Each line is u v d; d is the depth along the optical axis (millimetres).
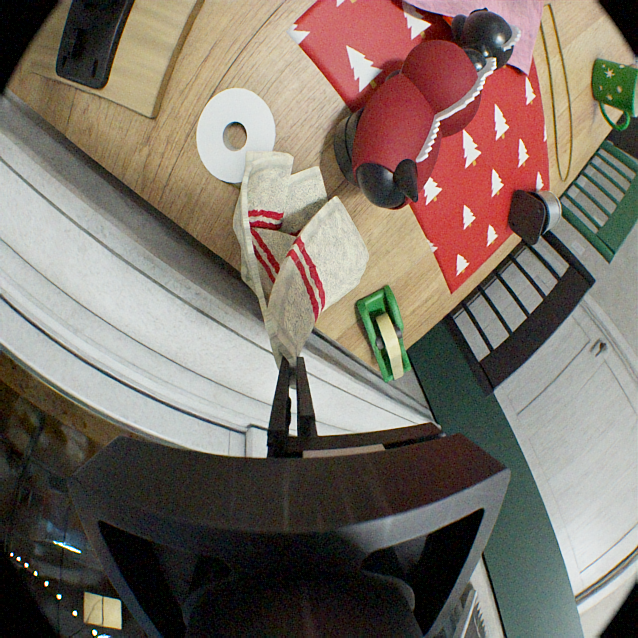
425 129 120
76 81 62
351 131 154
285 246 213
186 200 196
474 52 91
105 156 132
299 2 107
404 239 286
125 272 173
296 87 158
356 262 213
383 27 128
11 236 78
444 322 552
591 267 845
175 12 76
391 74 139
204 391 282
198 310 229
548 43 103
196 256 253
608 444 527
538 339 368
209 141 152
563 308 332
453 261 326
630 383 497
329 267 179
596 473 532
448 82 101
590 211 883
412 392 781
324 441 57
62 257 131
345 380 375
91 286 165
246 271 263
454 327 524
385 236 279
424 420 634
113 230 146
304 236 155
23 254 98
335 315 346
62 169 107
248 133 158
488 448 620
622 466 402
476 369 454
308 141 193
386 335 305
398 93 115
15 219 74
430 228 282
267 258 199
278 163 176
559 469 734
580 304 905
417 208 260
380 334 326
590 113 151
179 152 165
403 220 268
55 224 109
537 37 104
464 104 104
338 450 53
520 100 168
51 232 110
